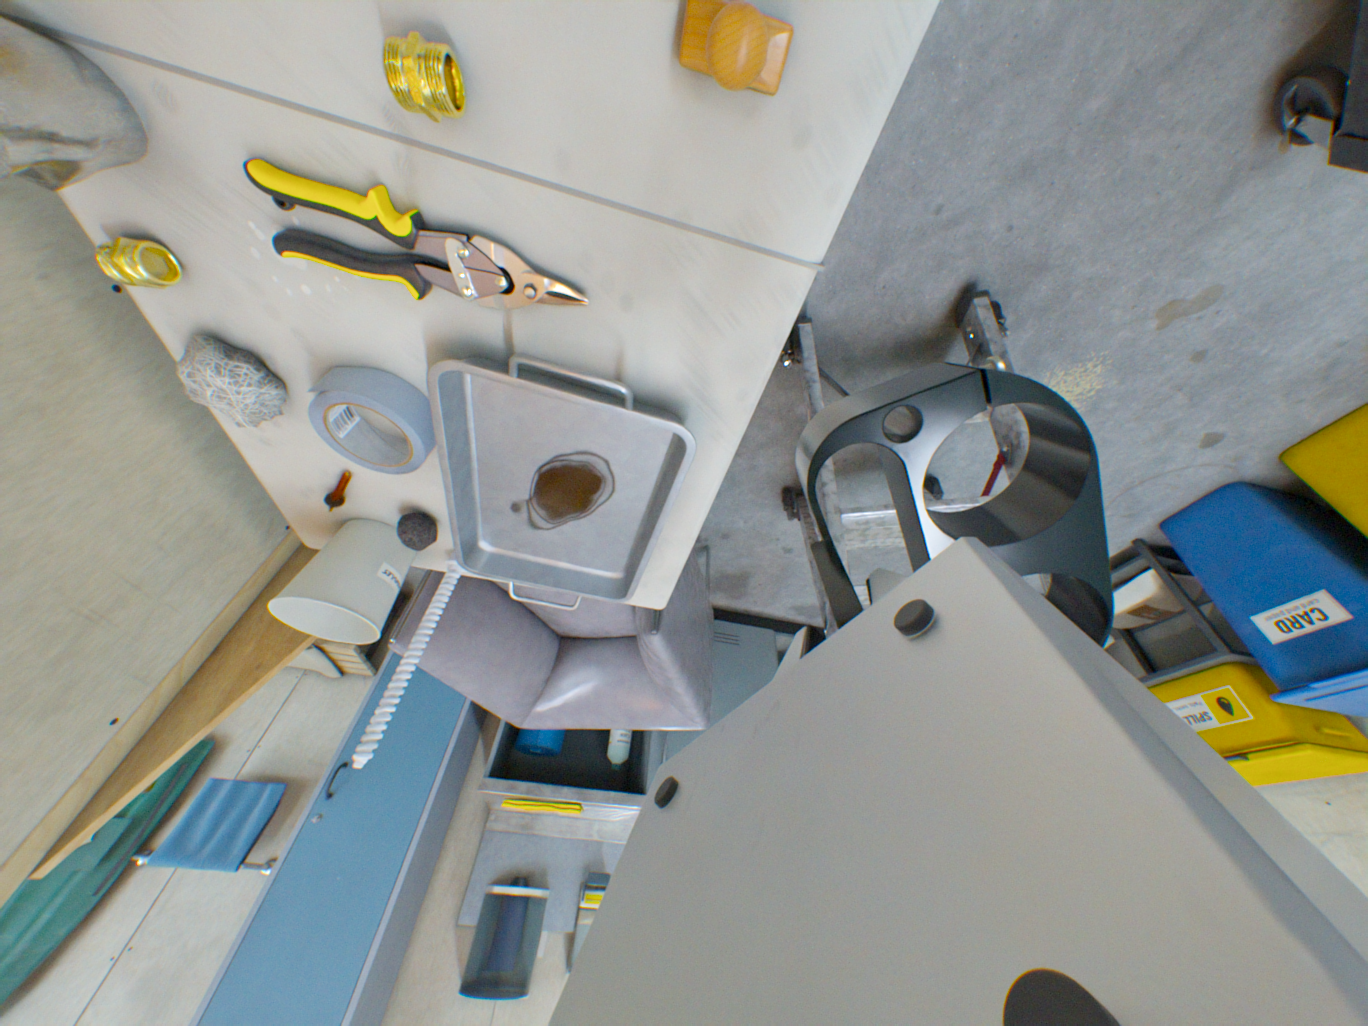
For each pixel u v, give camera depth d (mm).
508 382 395
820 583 1098
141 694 532
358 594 566
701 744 96
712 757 87
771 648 2107
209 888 1545
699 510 575
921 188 898
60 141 265
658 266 353
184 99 293
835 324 1119
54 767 458
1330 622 1155
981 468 1448
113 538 467
